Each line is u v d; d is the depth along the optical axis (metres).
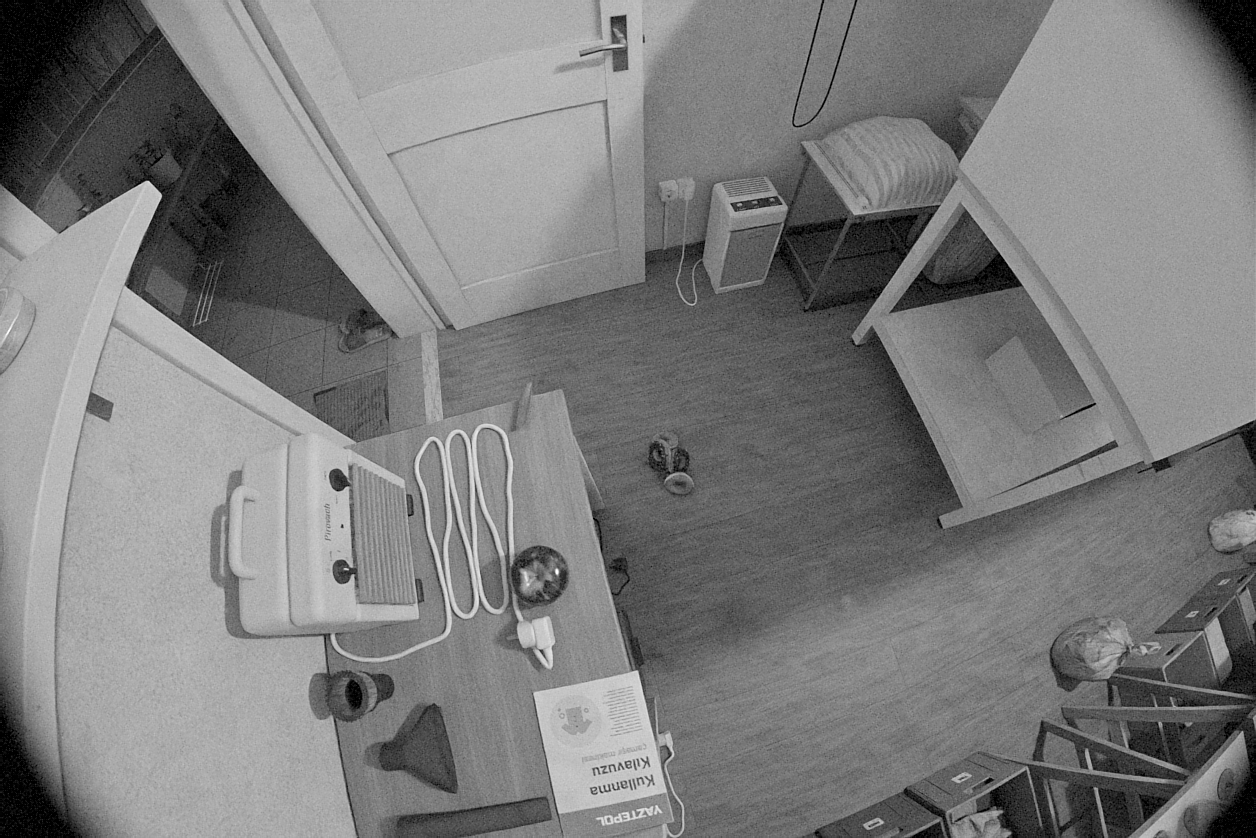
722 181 1.666
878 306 1.589
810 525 1.545
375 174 1.125
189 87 2.044
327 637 0.601
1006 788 1.074
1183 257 0.554
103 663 0.266
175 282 1.975
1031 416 1.363
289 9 0.674
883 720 1.285
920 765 1.218
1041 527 1.509
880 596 1.443
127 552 0.330
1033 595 1.412
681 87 1.263
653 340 1.843
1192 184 0.494
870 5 1.081
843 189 1.379
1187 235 0.534
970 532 1.516
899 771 1.217
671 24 1.069
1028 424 1.383
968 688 1.305
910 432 1.674
